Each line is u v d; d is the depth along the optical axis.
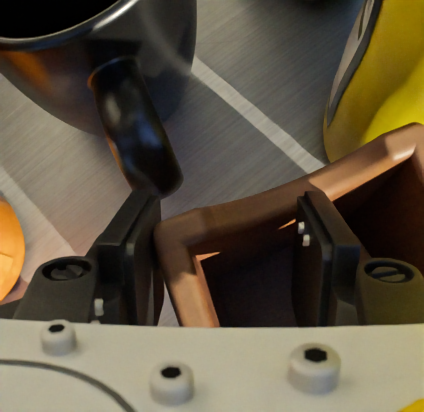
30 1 0.179
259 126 0.218
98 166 0.219
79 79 0.137
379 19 0.116
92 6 0.209
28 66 0.127
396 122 0.142
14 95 0.231
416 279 0.076
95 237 0.212
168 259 0.107
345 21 0.227
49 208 0.217
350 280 0.086
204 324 0.104
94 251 0.103
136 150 0.129
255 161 0.215
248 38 0.228
